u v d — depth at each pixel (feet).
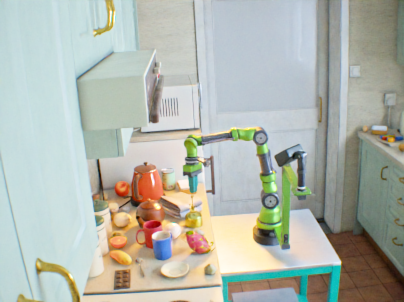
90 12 3.253
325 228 12.583
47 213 1.964
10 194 1.526
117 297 5.213
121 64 3.345
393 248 9.670
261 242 6.979
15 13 1.678
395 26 10.595
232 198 12.776
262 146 6.625
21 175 1.654
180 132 8.337
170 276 5.460
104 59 3.800
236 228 7.570
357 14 10.453
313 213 13.066
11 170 1.554
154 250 5.940
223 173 12.521
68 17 2.550
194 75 10.676
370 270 10.370
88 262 2.671
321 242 6.935
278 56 11.623
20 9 1.726
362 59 10.810
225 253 6.819
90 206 2.873
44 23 2.068
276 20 11.327
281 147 12.398
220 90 11.806
